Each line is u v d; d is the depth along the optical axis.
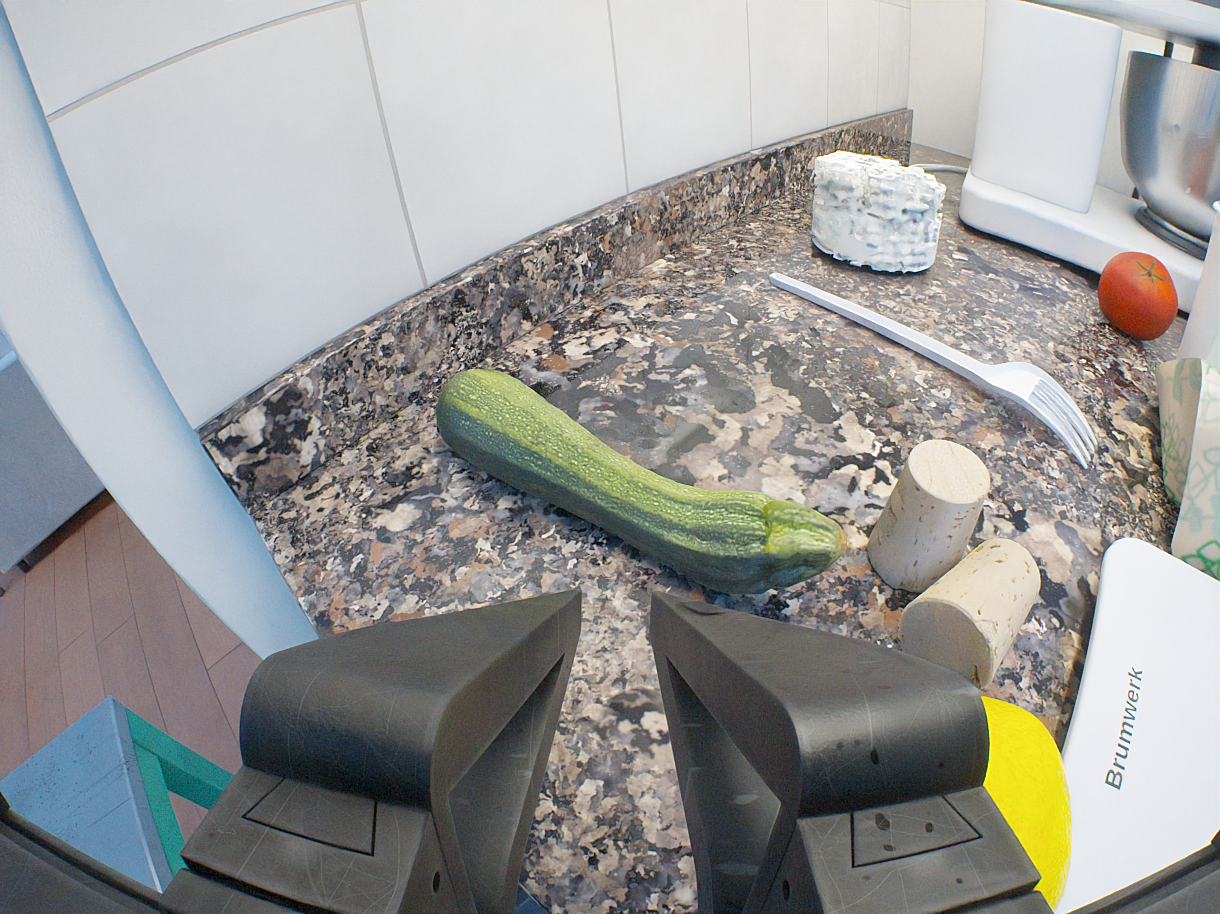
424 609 0.195
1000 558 0.149
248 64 0.154
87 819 0.174
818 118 0.470
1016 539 0.187
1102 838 0.089
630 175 0.338
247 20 0.143
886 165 0.311
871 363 0.276
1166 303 0.239
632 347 0.304
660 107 0.327
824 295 0.321
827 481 0.222
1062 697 0.137
